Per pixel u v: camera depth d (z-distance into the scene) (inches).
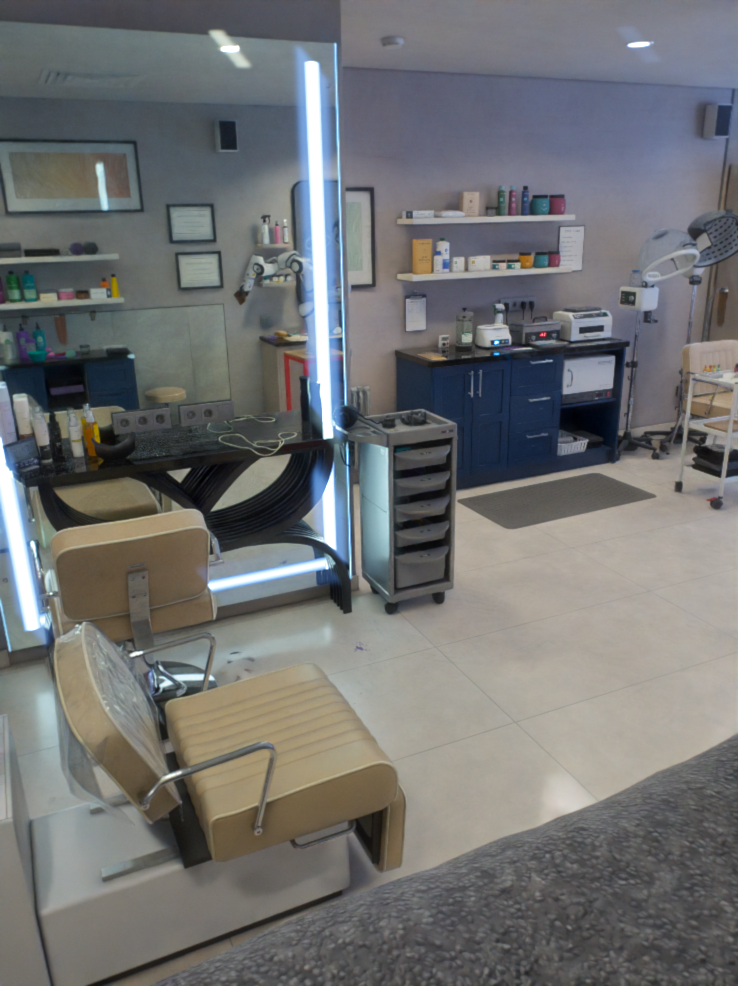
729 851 8.03
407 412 146.58
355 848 92.69
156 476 126.72
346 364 140.99
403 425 141.72
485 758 107.43
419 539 139.53
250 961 7.07
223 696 88.52
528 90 203.71
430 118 195.23
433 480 137.71
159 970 78.19
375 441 132.37
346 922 7.44
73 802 100.93
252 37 118.49
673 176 230.68
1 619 129.42
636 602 148.90
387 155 193.58
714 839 8.17
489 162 205.32
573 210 220.18
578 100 210.49
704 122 229.20
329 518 147.71
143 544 97.06
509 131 204.99
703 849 8.05
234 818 71.73
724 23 147.39
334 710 84.86
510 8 133.08
